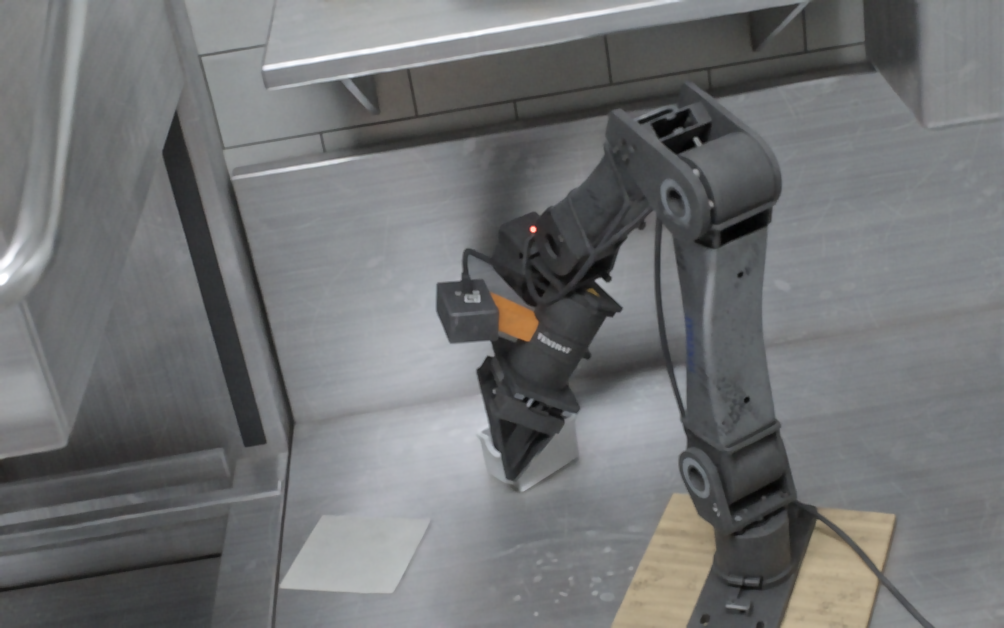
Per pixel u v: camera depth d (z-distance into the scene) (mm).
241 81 1595
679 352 1749
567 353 1496
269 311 1688
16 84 975
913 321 1752
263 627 1465
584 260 1433
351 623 1445
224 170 1612
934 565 1397
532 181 1638
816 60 1628
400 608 1453
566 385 1534
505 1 1331
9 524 1669
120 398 1675
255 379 1675
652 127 1249
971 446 1540
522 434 1541
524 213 1655
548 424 1515
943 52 1383
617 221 1291
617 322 1725
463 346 1726
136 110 1284
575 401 1519
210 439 1707
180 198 1566
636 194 1281
